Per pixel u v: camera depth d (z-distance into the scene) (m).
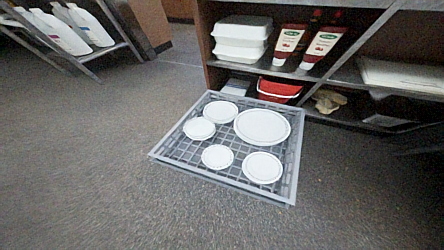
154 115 0.840
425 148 0.543
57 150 0.680
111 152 0.672
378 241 0.450
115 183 0.574
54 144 0.703
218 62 0.571
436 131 0.535
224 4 0.524
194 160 0.512
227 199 0.533
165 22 1.349
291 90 0.603
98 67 1.253
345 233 0.464
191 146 0.554
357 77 0.489
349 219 0.490
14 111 0.868
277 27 0.629
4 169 0.616
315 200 0.530
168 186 0.566
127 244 0.447
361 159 0.643
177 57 1.388
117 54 1.395
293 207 0.515
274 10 0.575
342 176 0.591
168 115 0.840
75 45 0.856
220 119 0.592
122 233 0.466
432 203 0.522
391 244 0.445
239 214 0.501
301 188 0.559
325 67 0.488
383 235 0.460
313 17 0.469
